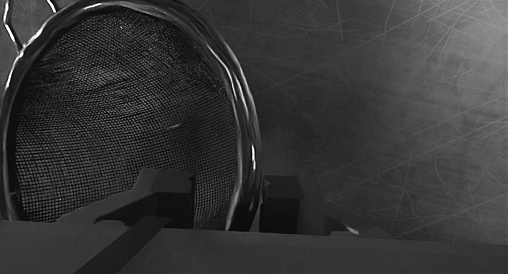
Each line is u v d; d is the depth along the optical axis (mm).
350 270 70
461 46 141
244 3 151
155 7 109
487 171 149
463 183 151
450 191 153
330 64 150
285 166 162
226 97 160
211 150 163
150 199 109
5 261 66
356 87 150
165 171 123
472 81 143
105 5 117
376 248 76
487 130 145
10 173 133
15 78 129
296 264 70
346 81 150
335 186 161
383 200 158
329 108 154
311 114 156
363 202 160
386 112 150
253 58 155
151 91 159
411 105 148
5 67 175
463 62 142
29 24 168
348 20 145
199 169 164
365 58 147
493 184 149
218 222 146
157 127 169
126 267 66
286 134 159
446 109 146
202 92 162
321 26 148
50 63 134
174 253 70
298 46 151
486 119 145
